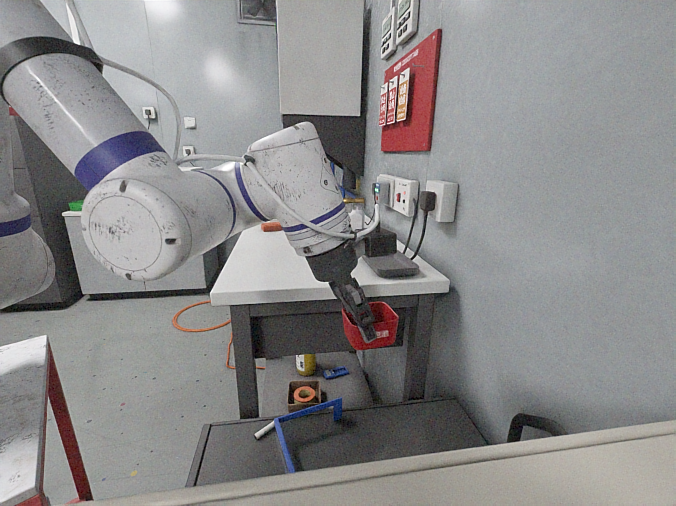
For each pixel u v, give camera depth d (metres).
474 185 0.616
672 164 0.301
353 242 0.499
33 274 0.604
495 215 0.557
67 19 2.310
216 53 2.510
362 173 1.476
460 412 0.635
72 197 2.396
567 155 0.412
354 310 0.447
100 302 2.406
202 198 0.331
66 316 2.198
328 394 1.299
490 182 0.568
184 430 1.311
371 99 1.310
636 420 0.339
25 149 1.976
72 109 0.288
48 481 1.103
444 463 0.235
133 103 2.521
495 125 0.550
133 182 0.274
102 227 0.284
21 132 1.949
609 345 0.366
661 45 0.306
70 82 0.291
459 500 0.209
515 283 0.514
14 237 0.551
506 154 0.525
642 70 0.323
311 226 0.391
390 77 1.038
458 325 0.691
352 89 1.348
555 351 0.440
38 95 0.283
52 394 0.751
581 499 0.211
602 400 0.376
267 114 2.692
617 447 0.249
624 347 0.349
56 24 0.310
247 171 0.410
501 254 0.545
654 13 0.311
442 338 0.766
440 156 0.747
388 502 0.208
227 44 2.504
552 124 0.433
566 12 0.407
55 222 2.211
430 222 0.810
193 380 1.598
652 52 0.314
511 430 0.465
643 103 0.323
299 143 0.392
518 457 0.240
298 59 1.285
